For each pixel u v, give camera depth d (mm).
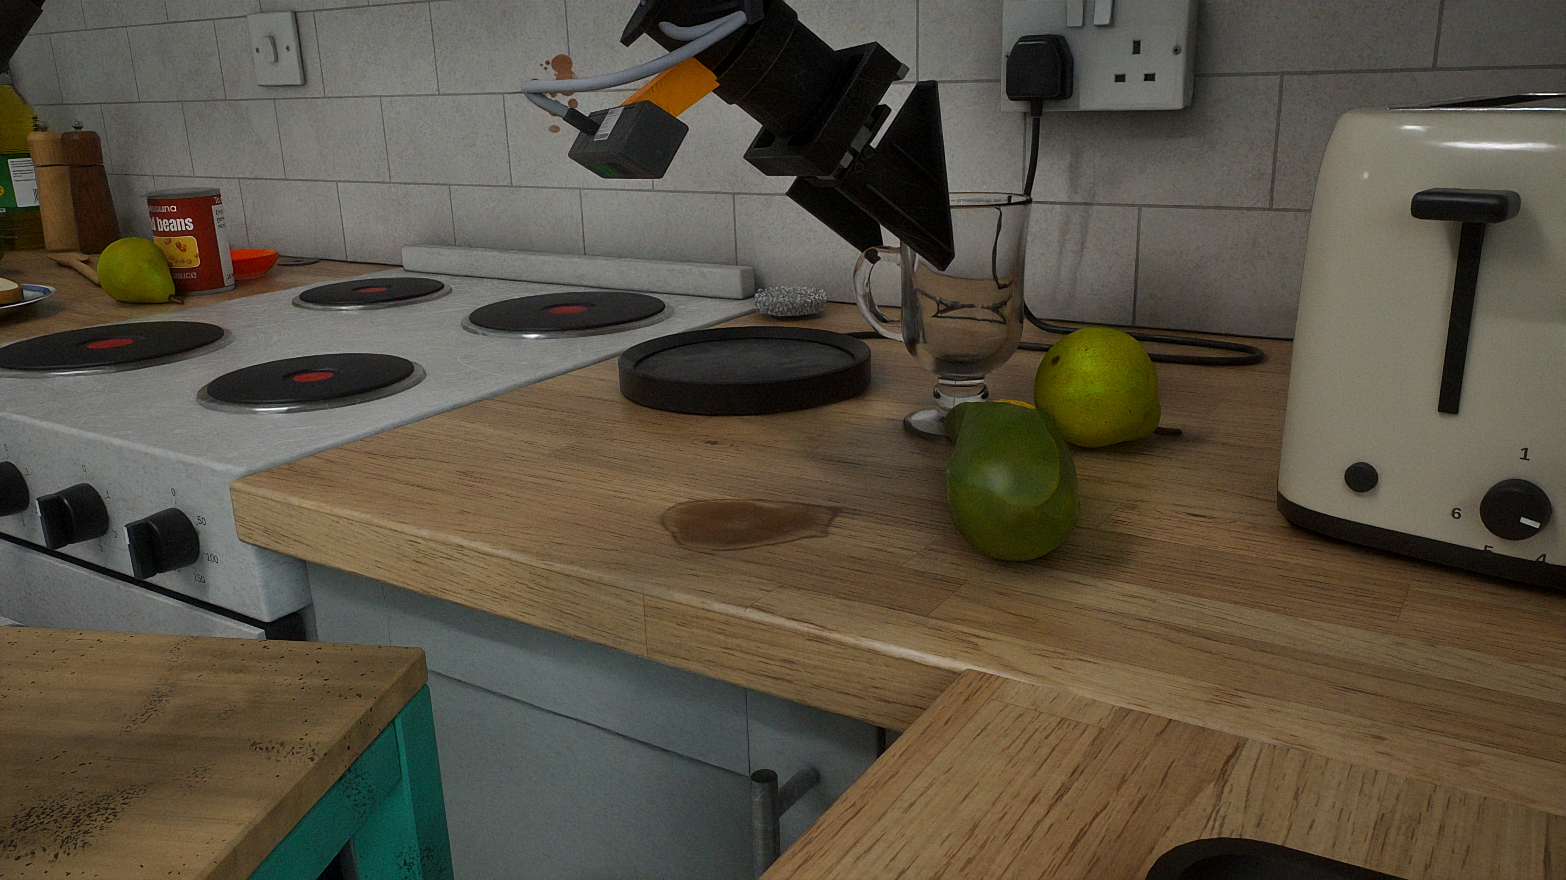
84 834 370
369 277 1390
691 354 893
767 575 537
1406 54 849
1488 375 482
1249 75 907
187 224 1296
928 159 658
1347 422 525
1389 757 383
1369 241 505
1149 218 975
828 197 735
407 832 480
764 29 627
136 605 804
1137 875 332
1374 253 504
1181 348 930
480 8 1299
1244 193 931
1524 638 457
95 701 451
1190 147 943
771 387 782
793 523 596
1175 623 479
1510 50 816
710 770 607
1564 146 453
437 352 993
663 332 1041
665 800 631
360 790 440
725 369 845
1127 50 915
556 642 633
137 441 769
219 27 1543
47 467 833
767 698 563
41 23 1759
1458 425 493
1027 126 1009
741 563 552
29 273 1524
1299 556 539
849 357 871
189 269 1308
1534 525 470
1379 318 507
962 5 1012
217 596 756
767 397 784
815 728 552
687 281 1202
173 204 1287
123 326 1105
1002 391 826
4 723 437
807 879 335
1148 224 976
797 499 631
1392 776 373
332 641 746
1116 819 357
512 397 853
